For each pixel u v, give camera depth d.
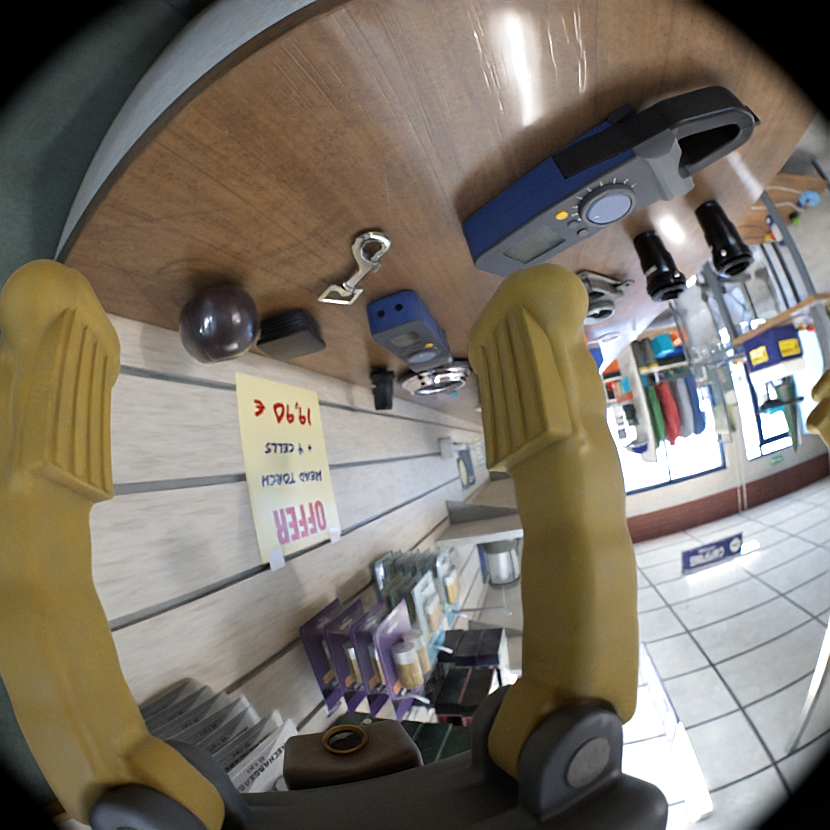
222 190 0.142
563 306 0.059
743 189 0.146
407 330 0.332
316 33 0.067
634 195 0.142
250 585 0.303
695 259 0.285
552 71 0.092
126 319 0.222
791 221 0.863
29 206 0.124
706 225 0.187
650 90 0.088
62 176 0.148
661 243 0.233
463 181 0.179
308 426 0.465
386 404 0.560
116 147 0.130
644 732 1.315
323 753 0.055
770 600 1.779
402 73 0.096
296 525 0.395
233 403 0.341
